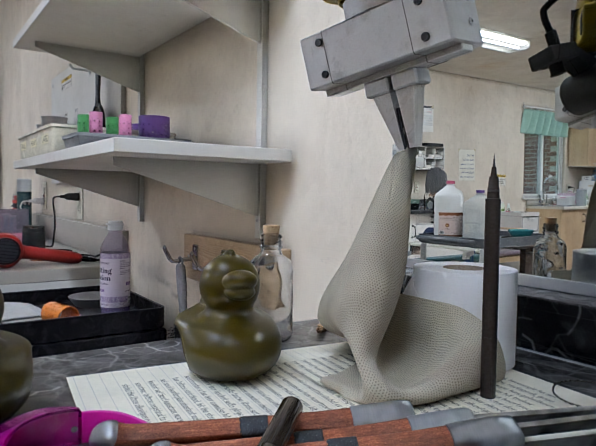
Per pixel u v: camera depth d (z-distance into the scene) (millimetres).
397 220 406
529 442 236
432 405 347
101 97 1638
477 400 357
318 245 814
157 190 1328
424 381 361
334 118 781
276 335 395
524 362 443
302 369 414
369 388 337
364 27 413
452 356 369
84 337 1061
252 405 342
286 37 876
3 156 3368
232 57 1020
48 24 1126
